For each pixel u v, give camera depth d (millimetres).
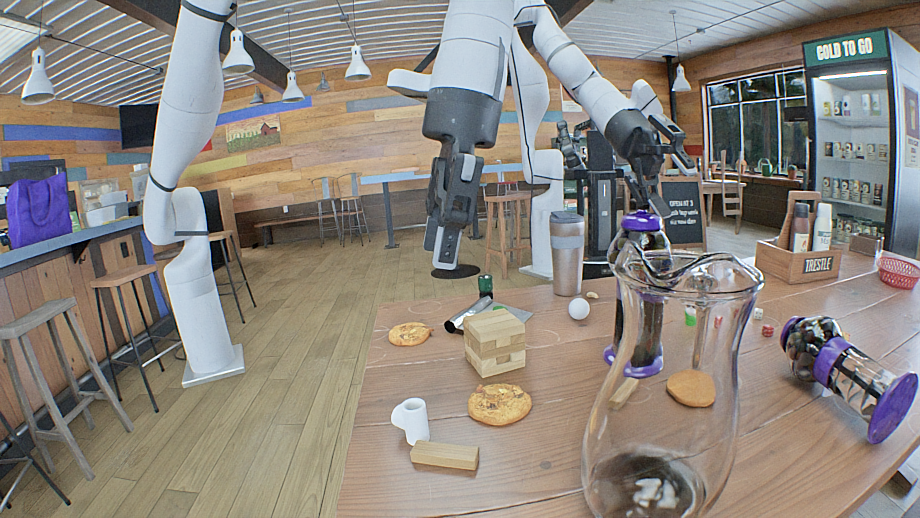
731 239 4263
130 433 1430
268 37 4255
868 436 235
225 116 6134
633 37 5232
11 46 1679
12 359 918
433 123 332
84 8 1903
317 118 6353
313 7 3661
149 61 3586
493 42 311
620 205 7293
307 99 6241
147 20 2109
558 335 674
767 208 4856
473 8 300
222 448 1407
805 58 1691
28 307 1305
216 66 387
